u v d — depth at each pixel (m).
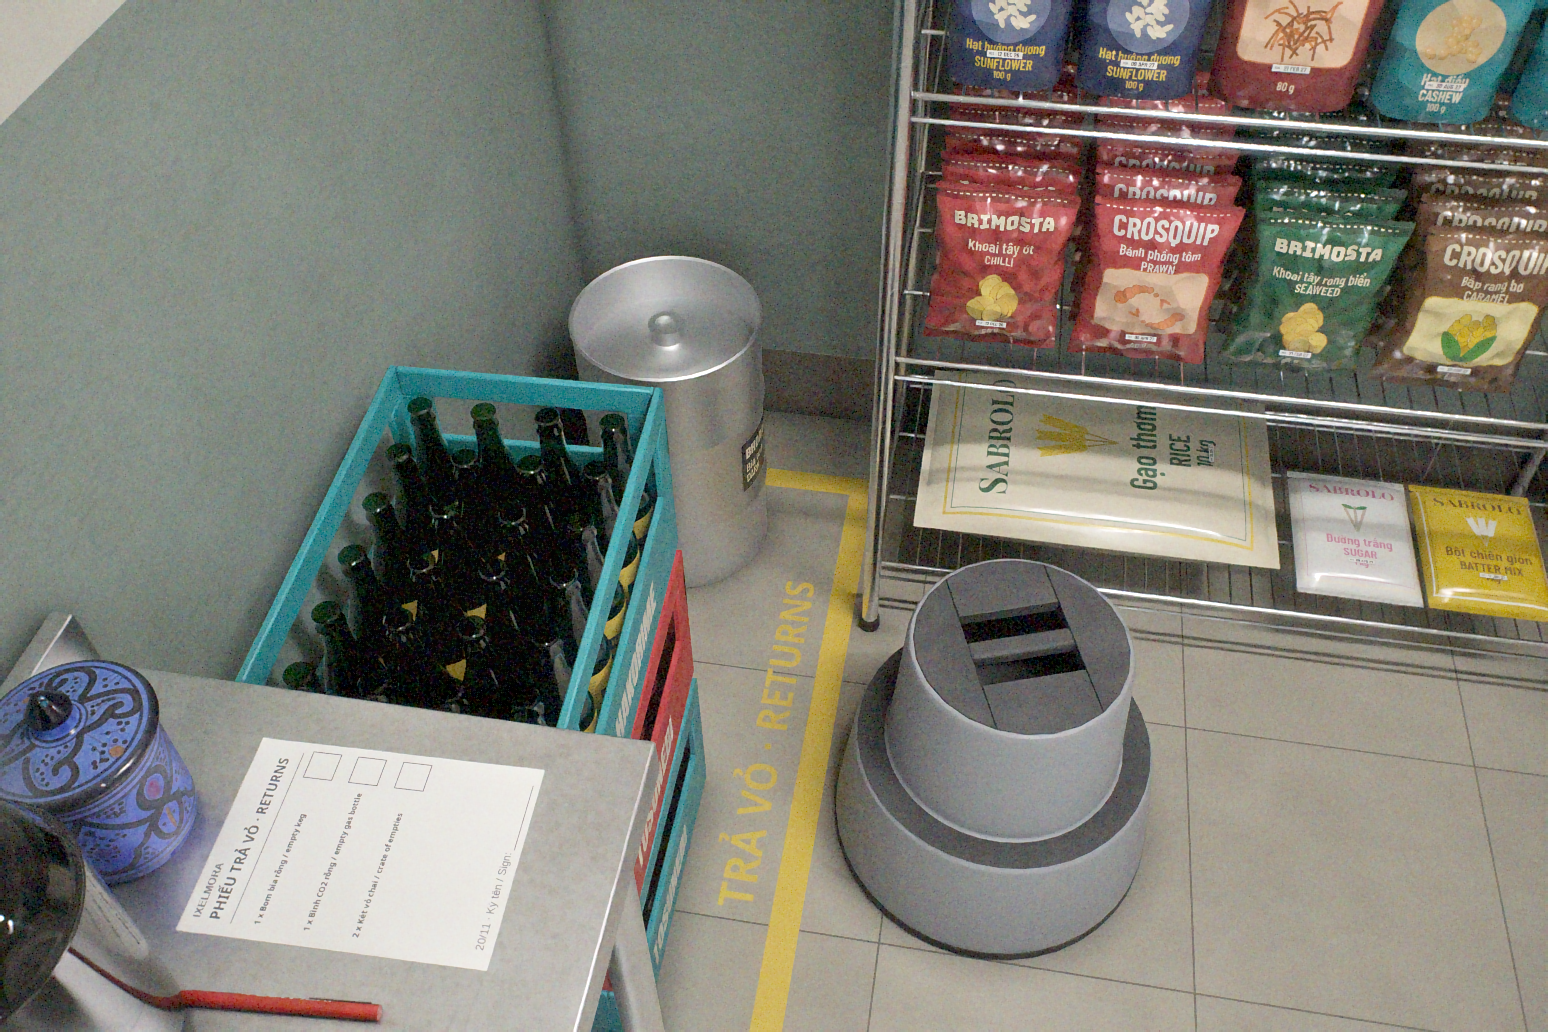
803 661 2.061
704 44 1.922
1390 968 1.724
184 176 1.108
